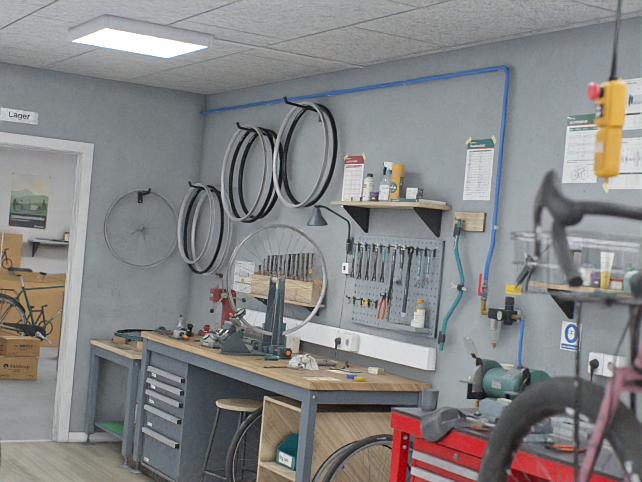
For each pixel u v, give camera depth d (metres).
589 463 2.282
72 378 7.866
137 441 7.059
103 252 7.957
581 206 2.121
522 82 5.169
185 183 8.253
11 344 10.700
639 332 2.282
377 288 6.061
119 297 8.031
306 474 5.240
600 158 2.490
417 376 5.705
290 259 6.848
